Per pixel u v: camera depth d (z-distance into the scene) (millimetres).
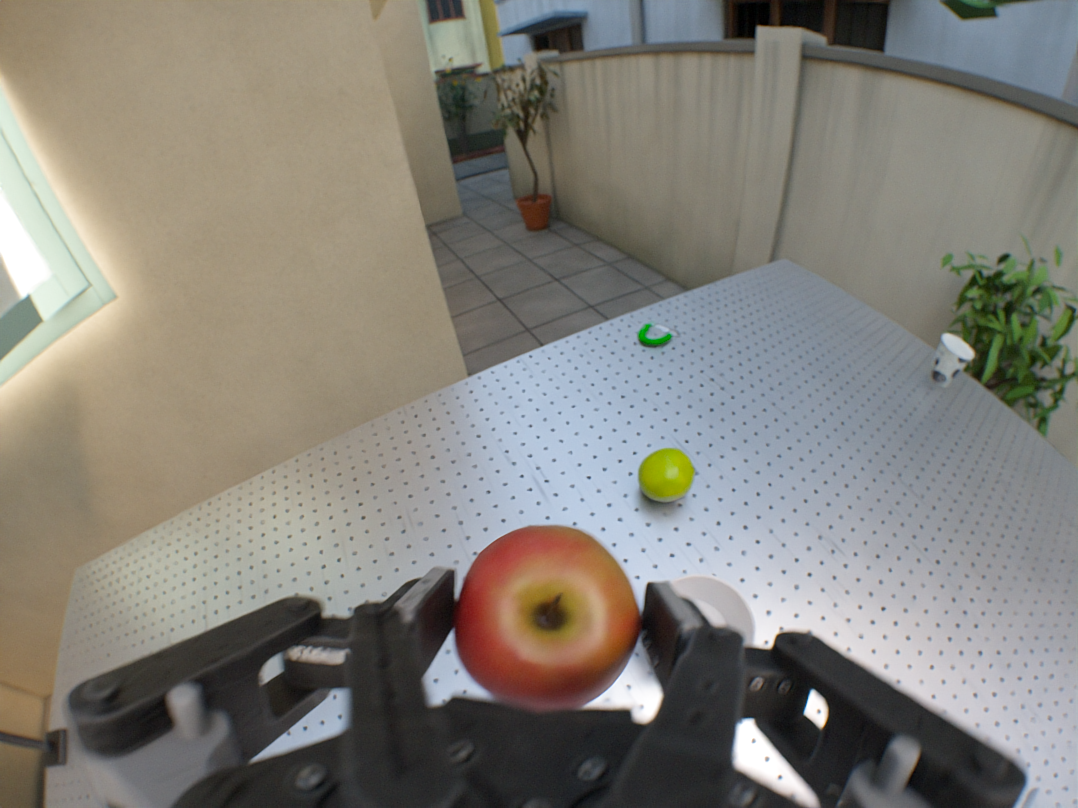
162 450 701
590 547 112
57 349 446
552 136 2991
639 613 109
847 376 587
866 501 427
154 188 419
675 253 2417
